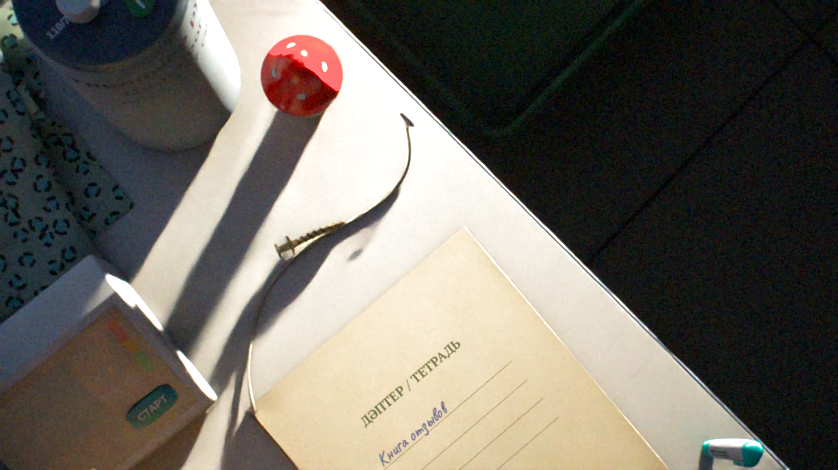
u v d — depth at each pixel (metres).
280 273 1.005
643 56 1.776
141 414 0.960
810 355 1.738
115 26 0.785
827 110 1.769
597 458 0.989
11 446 0.943
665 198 1.758
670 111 1.769
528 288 1.005
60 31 0.784
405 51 1.561
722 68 1.774
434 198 1.012
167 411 0.966
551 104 1.770
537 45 1.730
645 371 0.999
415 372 0.995
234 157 1.015
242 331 1.002
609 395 0.997
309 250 1.008
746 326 1.742
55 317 0.936
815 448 1.727
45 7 0.786
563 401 0.993
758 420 1.730
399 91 1.020
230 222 1.010
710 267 1.749
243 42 1.023
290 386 0.994
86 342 0.940
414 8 1.735
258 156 1.015
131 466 0.971
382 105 1.019
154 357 0.955
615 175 1.761
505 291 1.001
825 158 1.763
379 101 1.019
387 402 0.993
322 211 1.011
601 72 1.774
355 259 1.007
